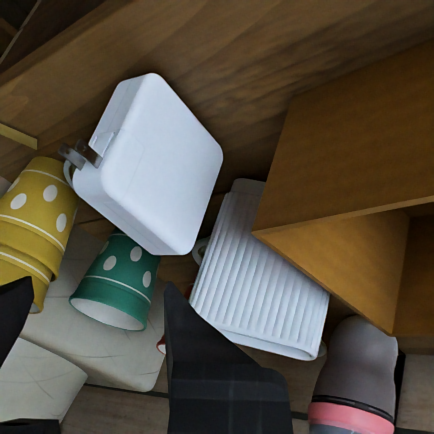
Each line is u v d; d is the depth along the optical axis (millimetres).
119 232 501
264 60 281
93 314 516
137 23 285
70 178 410
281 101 305
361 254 314
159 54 301
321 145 256
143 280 483
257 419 130
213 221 457
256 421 129
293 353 333
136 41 297
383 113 237
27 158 458
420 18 233
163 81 310
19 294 199
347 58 264
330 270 293
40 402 649
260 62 283
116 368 682
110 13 289
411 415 562
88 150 274
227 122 335
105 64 322
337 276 296
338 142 248
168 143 311
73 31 322
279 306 327
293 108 291
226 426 128
